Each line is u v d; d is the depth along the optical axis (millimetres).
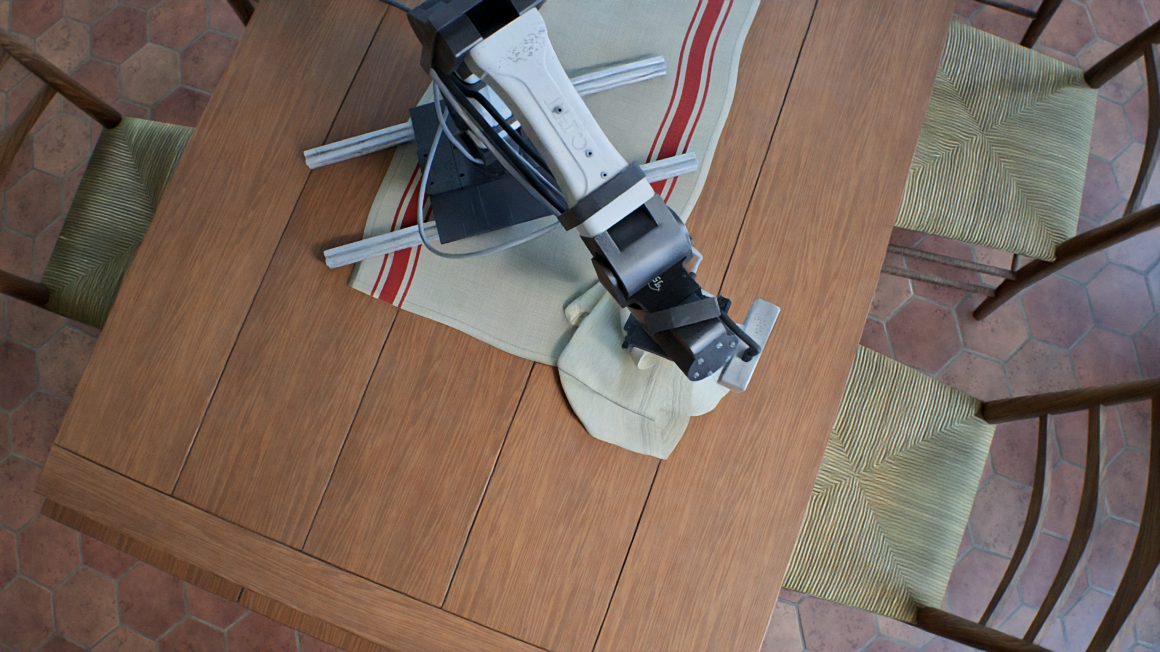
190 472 1075
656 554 1039
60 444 1086
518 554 1044
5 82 2042
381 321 1105
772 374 1077
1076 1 1996
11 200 1977
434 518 1055
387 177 1142
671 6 1179
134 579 1795
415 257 1119
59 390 1881
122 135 1511
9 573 1803
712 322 733
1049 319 1845
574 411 1064
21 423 1869
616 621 1025
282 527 1058
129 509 1067
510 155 760
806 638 1733
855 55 1158
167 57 2036
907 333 1849
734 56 1161
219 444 1081
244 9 1668
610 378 1052
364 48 1182
